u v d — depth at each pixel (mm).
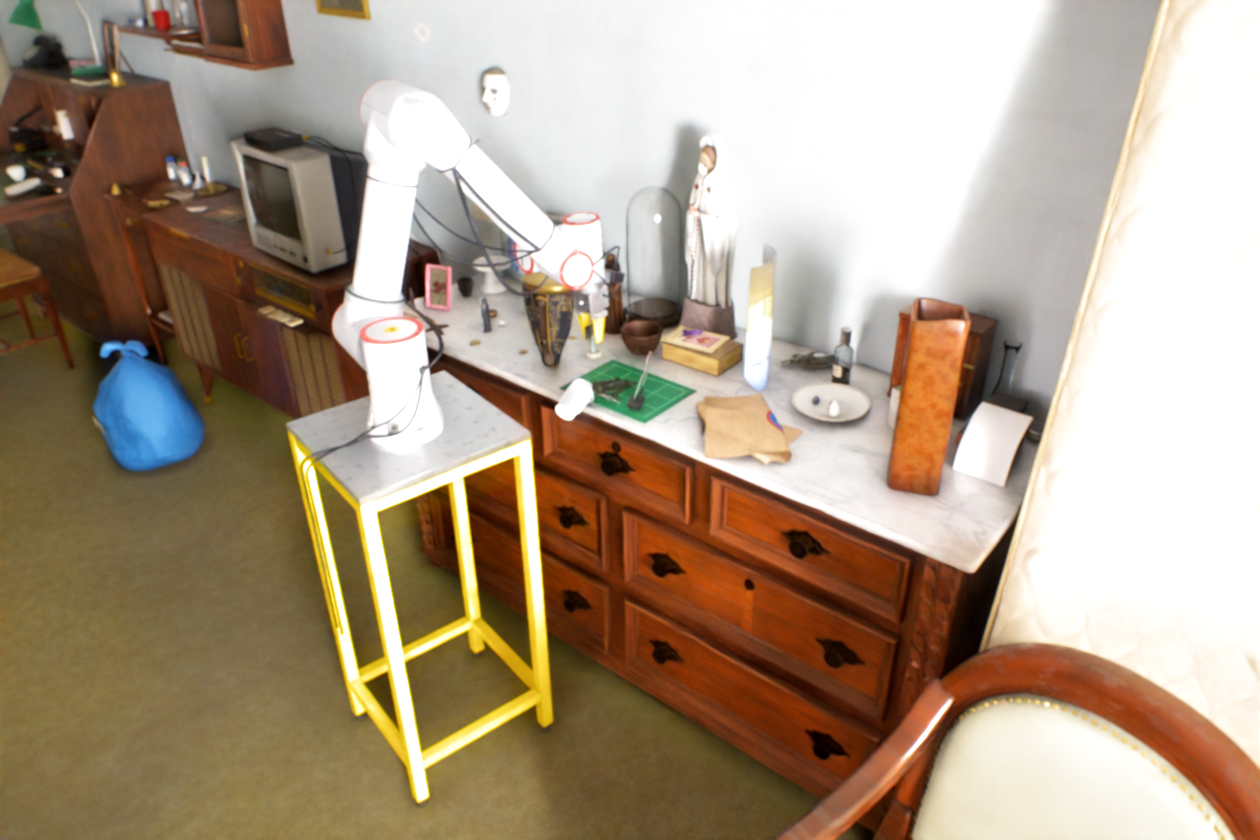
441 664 2428
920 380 1551
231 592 2689
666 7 2084
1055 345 1815
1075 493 1494
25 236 4114
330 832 2003
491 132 2615
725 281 2154
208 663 2444
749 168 2110
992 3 1647
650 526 2012
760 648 1951
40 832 2013
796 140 2005
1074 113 1631
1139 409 1424
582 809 2043
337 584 2067
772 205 2109
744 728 2096
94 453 3362
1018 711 1231
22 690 2371
